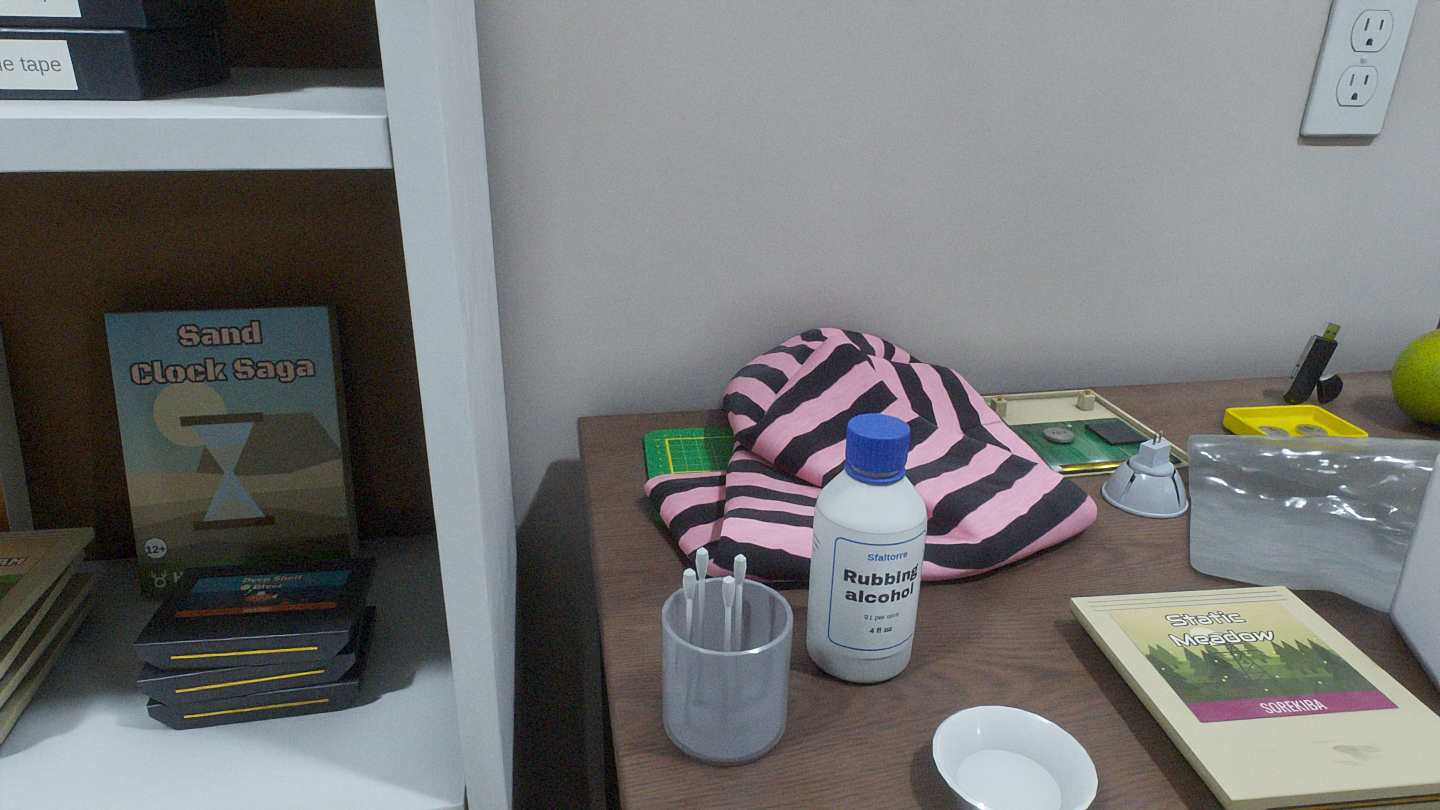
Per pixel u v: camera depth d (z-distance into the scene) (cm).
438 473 37.4
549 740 81.3
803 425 55.6
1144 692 38.8
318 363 58.4
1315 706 38.1
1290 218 75.0
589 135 62.2
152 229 56.6
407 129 32.2
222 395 57.6
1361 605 47.5
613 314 67.3
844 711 39.6
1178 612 43.9
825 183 66.6
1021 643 44.1
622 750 37.3
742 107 63.4
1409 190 76.1
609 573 48.9
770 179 65.7
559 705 80.0
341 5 53.9
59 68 34.2
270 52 54.2
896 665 41.1
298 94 38.9
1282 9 68.0
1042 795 35.2
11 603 48.1
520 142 61.5
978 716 37.4
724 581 34.6
